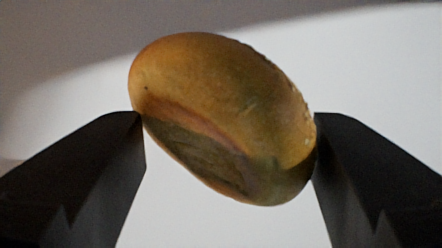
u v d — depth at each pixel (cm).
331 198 10.6
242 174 12.4
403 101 23.3
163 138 14.1
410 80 23.4
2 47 25.3
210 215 22.8
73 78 24.5
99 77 24.4
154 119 13.2
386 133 23.0
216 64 10.1
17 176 9.1
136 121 12.9
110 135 11.6
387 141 11.1
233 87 10.0
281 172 11.1
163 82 10.9
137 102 12.8
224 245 22.4
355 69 23.7
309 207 22.6
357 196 8.3
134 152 12.7
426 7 24.2
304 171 11.3
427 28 24.0
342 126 12.2
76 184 8.8
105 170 9.6
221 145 11.7
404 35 23.9
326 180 11.3
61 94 24.4
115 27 24.9
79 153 10.4
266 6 24.6
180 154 14.4
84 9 25.3
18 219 6.3
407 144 22.8
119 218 10.8
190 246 22.5
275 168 11.0
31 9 25.6
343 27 24.2
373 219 7.4
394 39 23.9
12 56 25.1
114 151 10.5
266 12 24.5
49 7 25.5
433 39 23.8
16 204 6.7
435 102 23.1
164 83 10.9
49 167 9.6
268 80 10.3
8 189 8.4
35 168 9.5
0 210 6.4
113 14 25.0
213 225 22.7
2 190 8.3
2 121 24.3
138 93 12.2
